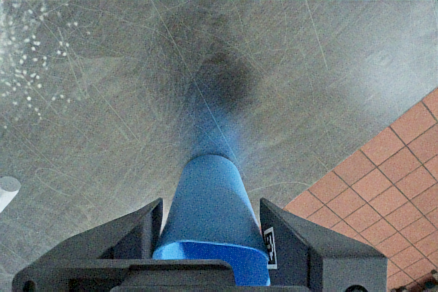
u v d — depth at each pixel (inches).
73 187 9.18
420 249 62.24
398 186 53.58
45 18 6.72
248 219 5.91
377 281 3.16
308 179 9.16
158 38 6.98
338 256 3.16
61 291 2.84
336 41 7.07
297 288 2.51
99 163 8.74
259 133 8.31
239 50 7.15
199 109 7.91
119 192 9.30
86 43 7.01
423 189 53.99
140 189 9.26
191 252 7.48
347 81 7.58
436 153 50.04
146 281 2.69
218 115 8.01
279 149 8.59
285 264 4.32
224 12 6.71
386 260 3.16
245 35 6.97
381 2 6.66
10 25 6.78
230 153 8.63
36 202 9.46
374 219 57.64
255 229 5.74
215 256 7.51
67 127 8.12
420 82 7.63
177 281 2.69
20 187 9.14
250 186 9.26
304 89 7.67
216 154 8.64
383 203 55.56
